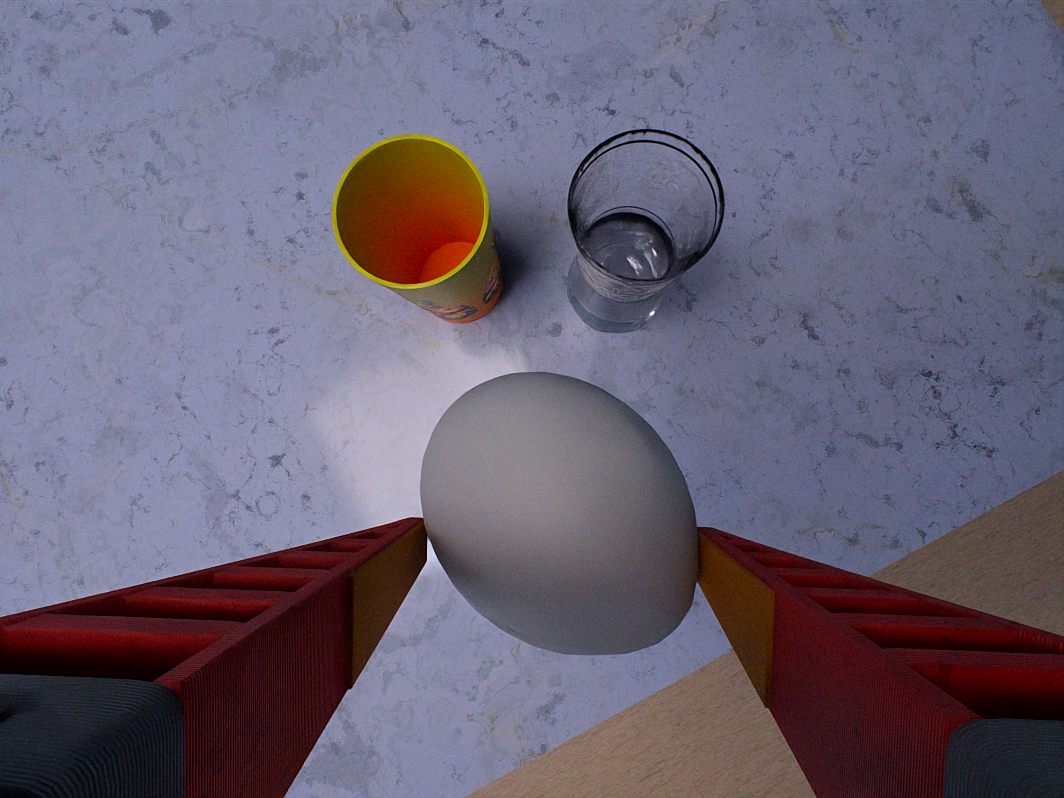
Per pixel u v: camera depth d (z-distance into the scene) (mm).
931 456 359
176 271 388
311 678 71
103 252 391
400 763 358
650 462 108
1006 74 375
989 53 376
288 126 392
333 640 77
